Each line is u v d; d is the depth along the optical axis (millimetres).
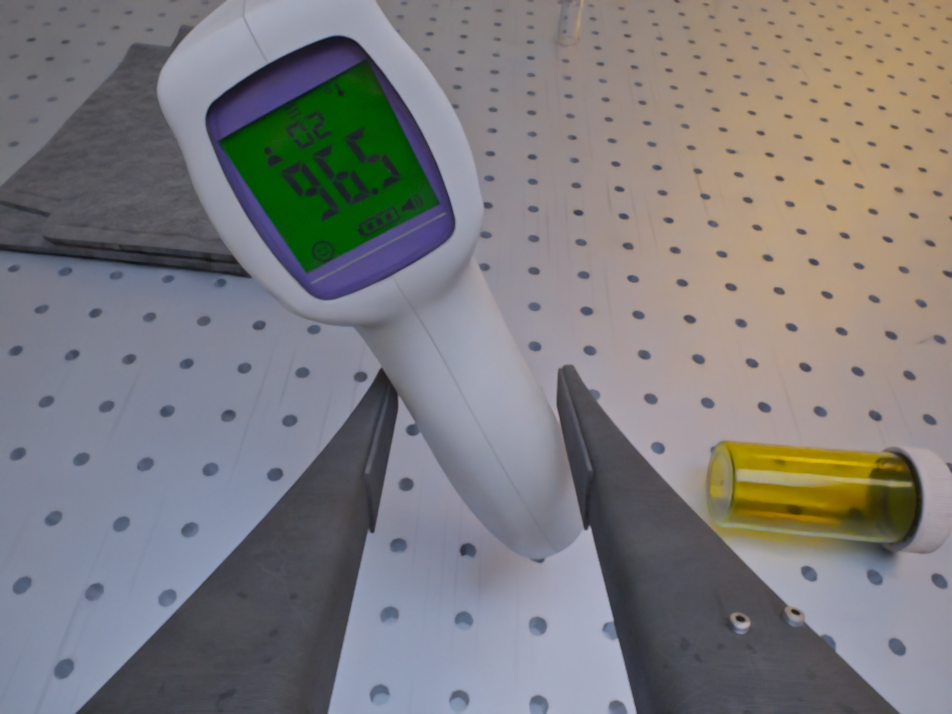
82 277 308
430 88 113
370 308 131
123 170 335
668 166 392
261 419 264
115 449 252
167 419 262
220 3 495
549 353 295
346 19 104
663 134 414
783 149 412
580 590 228
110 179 330
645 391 285
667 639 90
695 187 381
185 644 89
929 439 277
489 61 460
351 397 274
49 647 206
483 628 218
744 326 317
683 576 100
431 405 149
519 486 159
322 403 271
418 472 254
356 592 223
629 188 376
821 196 383
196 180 113
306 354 287
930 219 376
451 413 148
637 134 412
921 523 218
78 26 464
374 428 147
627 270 332
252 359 283
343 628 107
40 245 310
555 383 285
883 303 329
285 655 88
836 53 505
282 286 125
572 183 377
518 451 154
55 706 196
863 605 230
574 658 214
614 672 212
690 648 88
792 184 389
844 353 306
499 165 382
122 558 226
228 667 86
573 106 429
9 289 300
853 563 240
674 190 377
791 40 513
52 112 392
